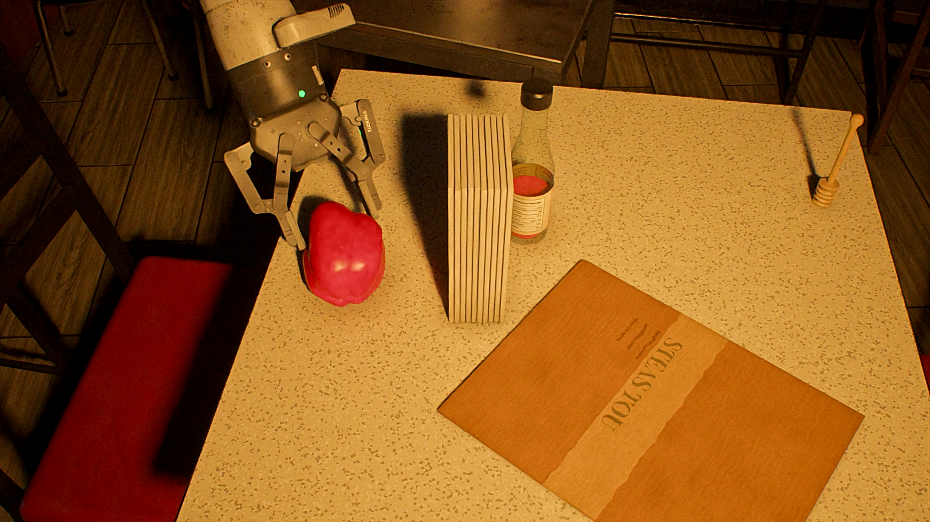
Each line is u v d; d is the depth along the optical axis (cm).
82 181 108.4
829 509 65.5
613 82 225.3
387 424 70.3
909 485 66.8
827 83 225.9
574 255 82.9
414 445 69.1
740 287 80.3
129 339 109.6
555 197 88.2
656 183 89.7
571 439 69.1
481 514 65.2
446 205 87.3
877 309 78.6
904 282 179.9
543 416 70.5
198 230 188.8
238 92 72.7
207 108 214.7
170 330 110.6
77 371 142.2
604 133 95.0
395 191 88.7
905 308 78.7
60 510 94.2
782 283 80.7
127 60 230.9
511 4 122.5
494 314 76.4
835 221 86.2
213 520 64.7
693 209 87.2
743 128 95.8
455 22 119.3
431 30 118.0
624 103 98.6
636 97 99.4
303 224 85.4
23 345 167.6
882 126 201.5
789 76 227.8
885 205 195.3
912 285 179.3
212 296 114.4
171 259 119.0
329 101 75.4
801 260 82.6
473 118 70.6
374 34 120.4
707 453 68.2
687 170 91.1
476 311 76.2
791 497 65.7
